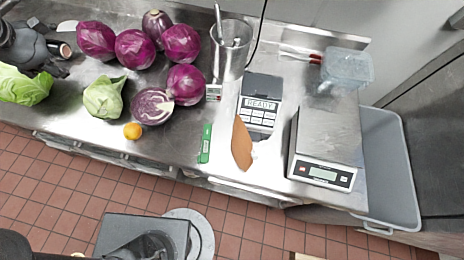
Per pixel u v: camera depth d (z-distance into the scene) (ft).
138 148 2.277
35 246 4.331
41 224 4.523
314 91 2.704
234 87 2.701
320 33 2.785
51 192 4.835
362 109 3.189
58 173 5.042
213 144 2.322
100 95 2.118
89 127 2.380
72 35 3.072
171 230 2.161
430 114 2.635
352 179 2.009
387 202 2.880
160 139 2.334
